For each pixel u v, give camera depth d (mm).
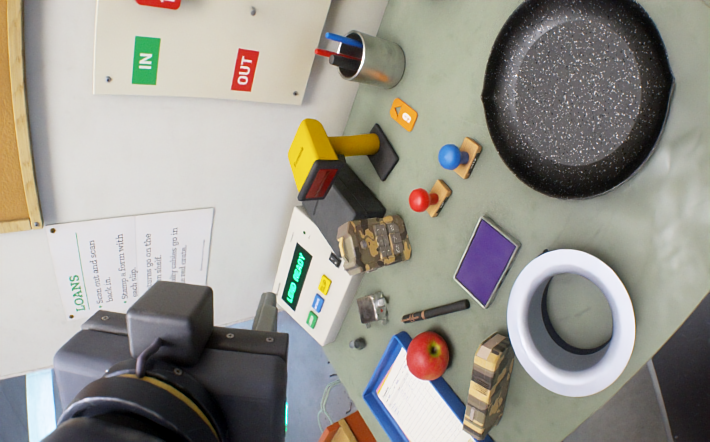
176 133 502
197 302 146
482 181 482
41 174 393
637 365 333
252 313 885
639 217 327
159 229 574
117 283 574
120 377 105
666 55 262
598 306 369
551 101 387
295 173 517
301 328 2738
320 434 2696
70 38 334
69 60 347
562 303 405
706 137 264
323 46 571
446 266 543
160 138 490
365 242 534
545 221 416
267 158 640
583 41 347
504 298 469
